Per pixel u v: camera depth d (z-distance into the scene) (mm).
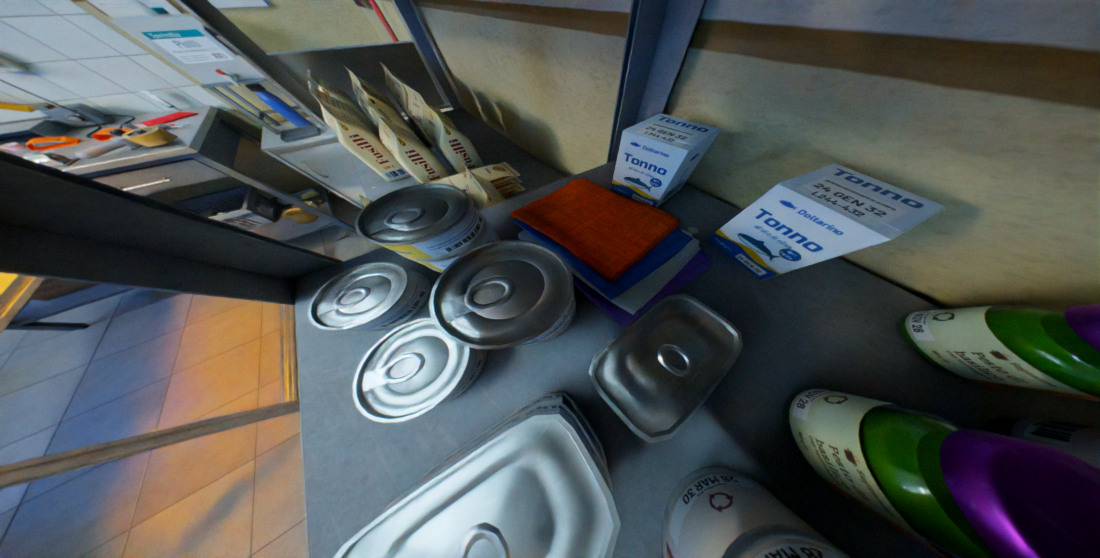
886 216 131
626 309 174
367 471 126
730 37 191
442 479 95
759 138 222
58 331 1178
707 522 96
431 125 455
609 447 132
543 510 89
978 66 123
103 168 817
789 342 170
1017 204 141
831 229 140
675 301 172
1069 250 138
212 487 811
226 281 163
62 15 864
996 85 123
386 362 138
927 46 130
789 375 156
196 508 778
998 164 137
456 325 95
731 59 200
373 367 136
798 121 193
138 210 124
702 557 88
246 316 1228
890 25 135
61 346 1129
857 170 185
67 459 458
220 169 996
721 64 207
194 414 948
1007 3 109
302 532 743
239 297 163
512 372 157
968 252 169
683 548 96
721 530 91
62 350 1116
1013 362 125
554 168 649
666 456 129
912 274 201
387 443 133
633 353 147
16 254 101
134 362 1080
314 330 177
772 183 240
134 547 724
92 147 804
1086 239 132
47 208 108
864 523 113
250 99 1260
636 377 139
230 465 847
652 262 206
